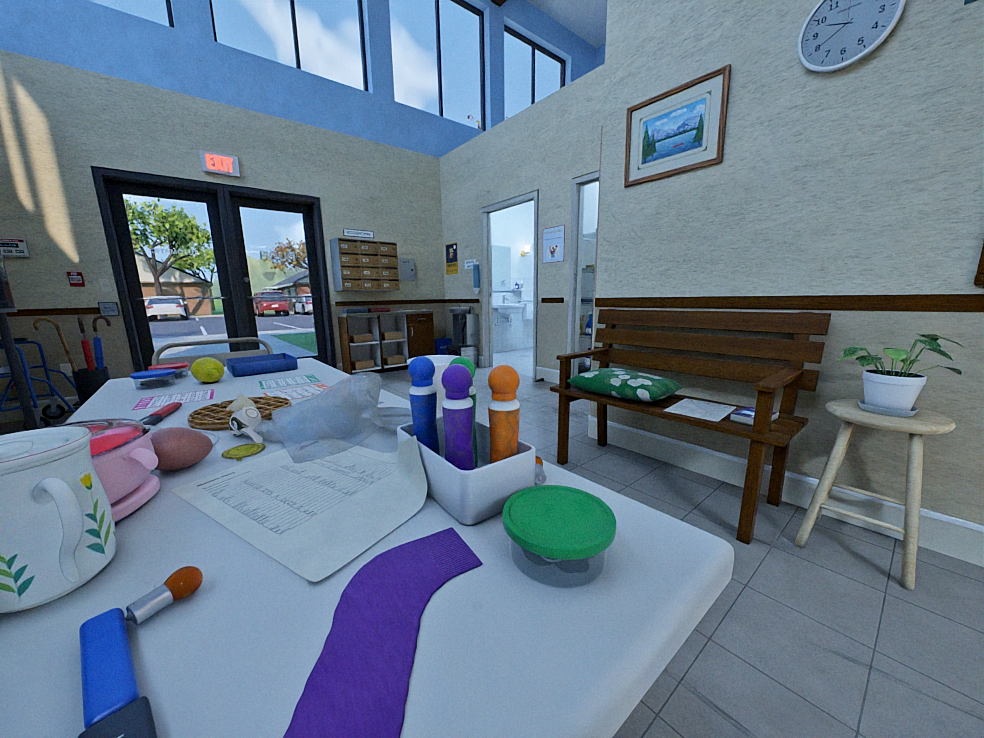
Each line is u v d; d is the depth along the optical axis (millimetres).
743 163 1647
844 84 1367
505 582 291
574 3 5821
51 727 194
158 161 3433
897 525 1420
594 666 223
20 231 2979
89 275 3265
